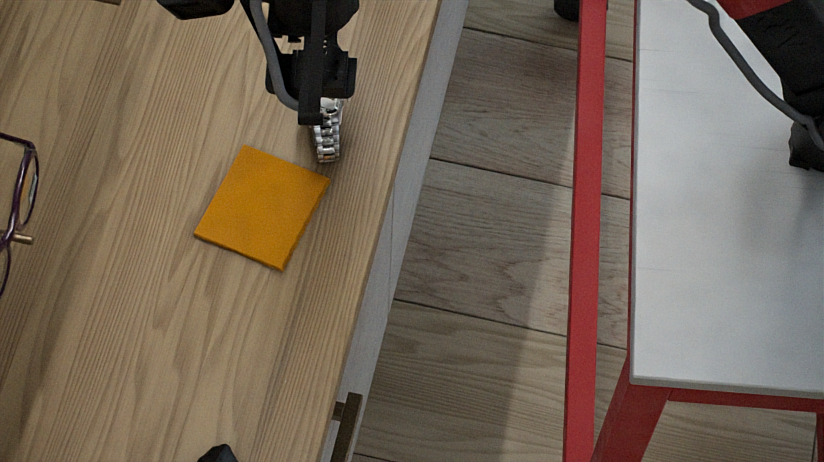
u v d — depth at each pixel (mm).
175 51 1441
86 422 1294
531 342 2152
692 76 1460
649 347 1349
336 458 1370
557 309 2173
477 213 2230
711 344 1352
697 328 1357
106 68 1432
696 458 2091
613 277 2195
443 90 2143
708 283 1375
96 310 1335
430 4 1469
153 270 1351
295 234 1364
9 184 1381
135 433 1291
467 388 2122
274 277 1352
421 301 2172
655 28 1481
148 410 1300
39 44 1440
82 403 1301
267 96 1424
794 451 2098
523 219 2228
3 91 1419
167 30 1450
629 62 2338
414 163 1953
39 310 1333
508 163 2264
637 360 1344
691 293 1371
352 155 1402
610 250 2212
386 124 1416
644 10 1489
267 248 1358
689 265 1382
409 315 2163
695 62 1467
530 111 2300
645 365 1342
